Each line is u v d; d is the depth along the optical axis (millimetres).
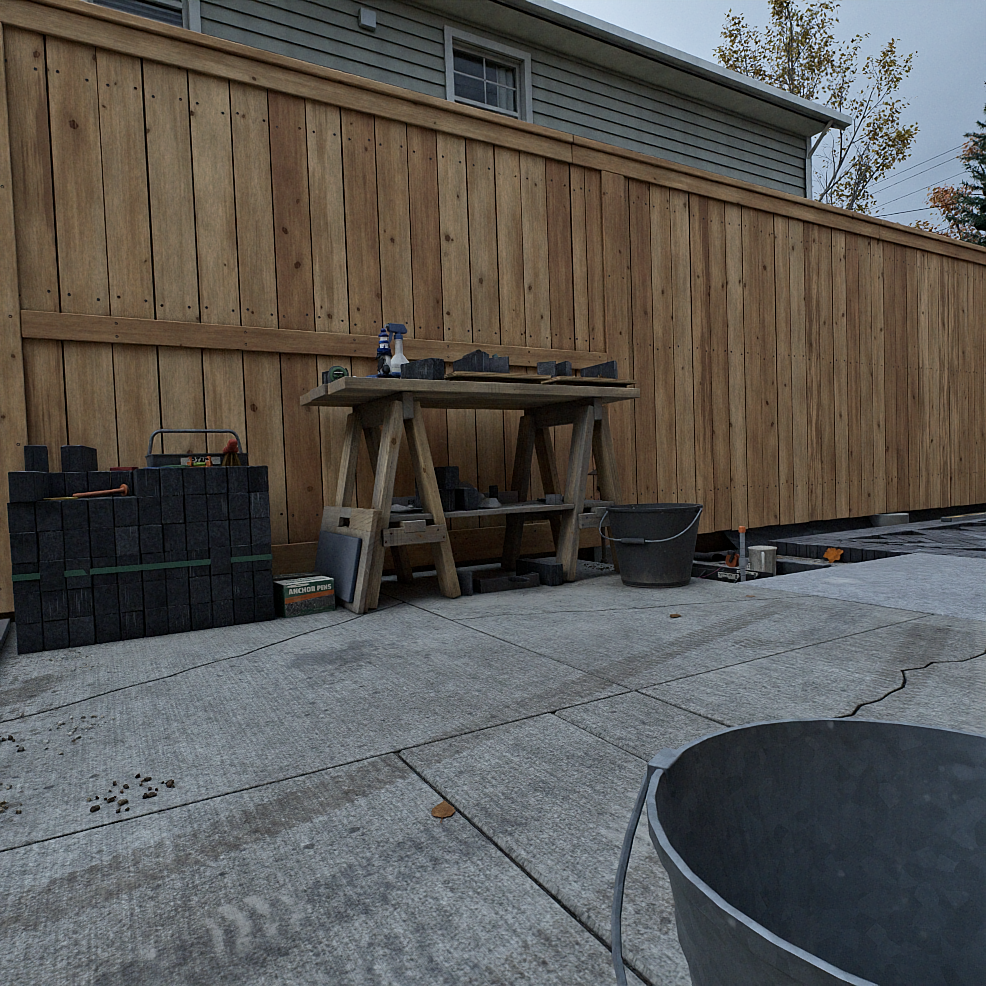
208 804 911
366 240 2762
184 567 1964
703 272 3735
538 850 773
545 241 3203
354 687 1400
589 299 3340
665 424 3609
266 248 2564
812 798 492
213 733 1172
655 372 3568
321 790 940
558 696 1300
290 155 2603
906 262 4735
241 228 2519
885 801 484
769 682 1334
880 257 4579
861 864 482
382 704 1290
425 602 2295
